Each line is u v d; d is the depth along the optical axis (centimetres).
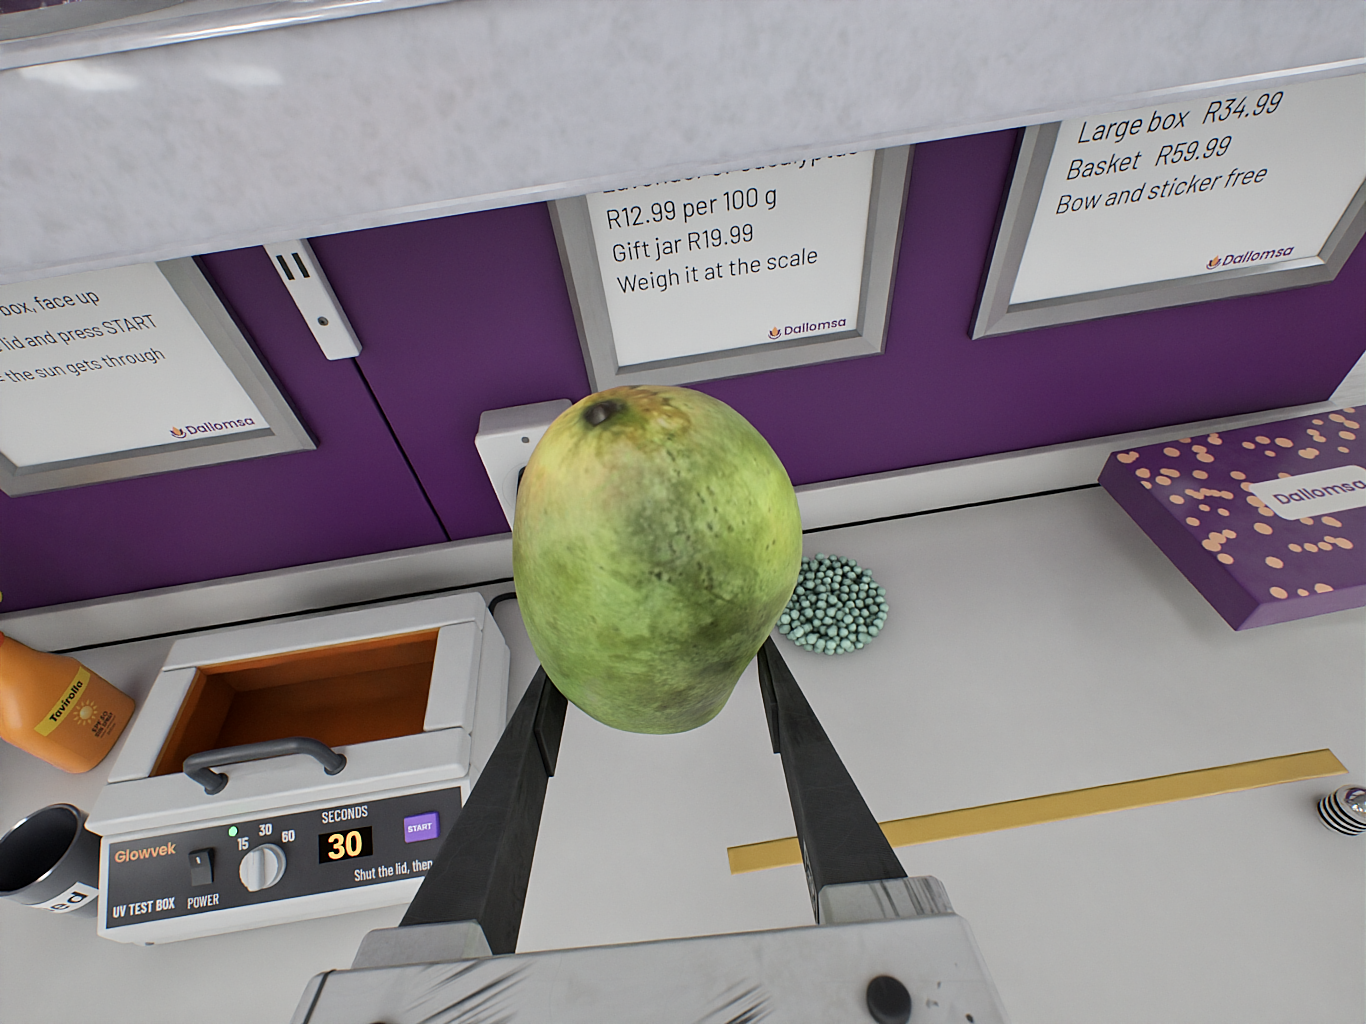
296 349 46.6
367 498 57.3
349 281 43.7
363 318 45.6
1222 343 56.5
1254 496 51.3
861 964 9.5
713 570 13.4
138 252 16.8
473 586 69.9
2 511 53.5
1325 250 50.2
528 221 42.3
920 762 48.7
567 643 14.9
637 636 14.0
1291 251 50.2
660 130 16.5
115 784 43.7
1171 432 62.1
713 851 45.9
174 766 48.6
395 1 14.4
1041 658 53.4
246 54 14.8
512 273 44.6
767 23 15.5
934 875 43.4
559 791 50.0
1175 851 43.0
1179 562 51.0
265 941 44.9
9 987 44.6
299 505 56.9
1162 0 16.0
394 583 63.8
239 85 15.1
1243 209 47.3
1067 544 61.1
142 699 59.9
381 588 64.1
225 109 15.4
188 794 42.6
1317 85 41.8
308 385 48.8
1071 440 62.7
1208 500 51.5
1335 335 57.4
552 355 49.5
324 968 43.4
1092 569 58.9
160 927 42.3
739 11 15.3
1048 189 44.5
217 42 14.6
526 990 9.7
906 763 48.7
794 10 15.4
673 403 12.9
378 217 16.9
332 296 43.5
